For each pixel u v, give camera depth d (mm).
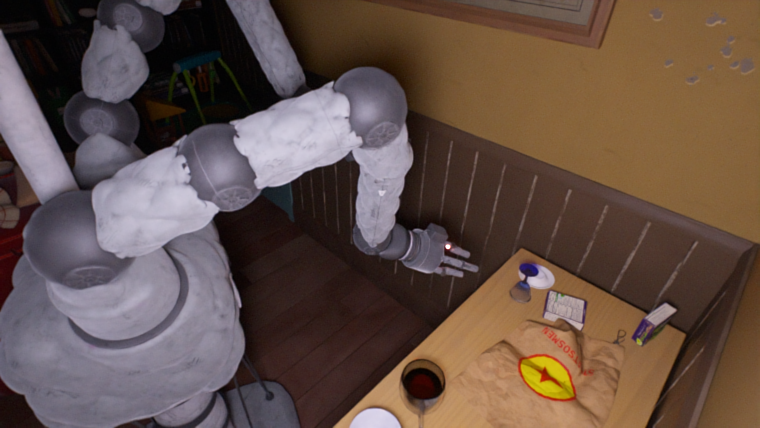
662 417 742
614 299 1022
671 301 1029
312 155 478
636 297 1089
